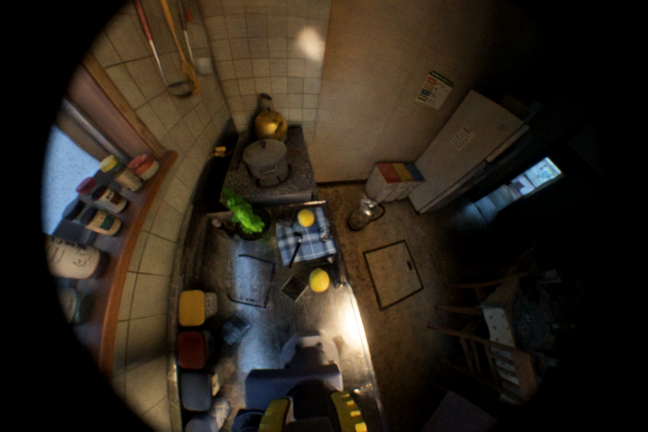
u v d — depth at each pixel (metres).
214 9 0.243
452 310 0.817
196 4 0.195
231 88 0.560
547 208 1.179
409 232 1.454
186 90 0.232
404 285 1.113
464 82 0.696
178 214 0.304
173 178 0.291
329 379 0.142
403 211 1.613
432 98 0.835
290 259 0.414
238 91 0.587
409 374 0.662
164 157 0.251
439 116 1.004
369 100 0.827
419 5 0.321
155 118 0.207
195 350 0.170
